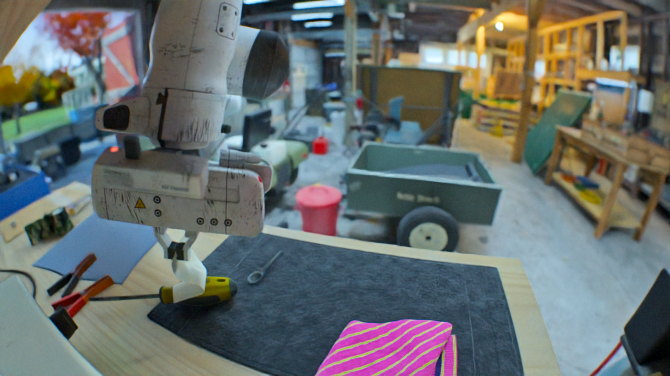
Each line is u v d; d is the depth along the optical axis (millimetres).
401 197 1670
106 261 369
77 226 459
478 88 6418
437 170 2012
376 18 5793
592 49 3818
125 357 219
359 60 10352
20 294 123
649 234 1641
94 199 224
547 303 1245
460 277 357
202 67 211
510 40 8027
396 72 3733
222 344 259
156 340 251
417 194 1631
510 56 8357
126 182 171
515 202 2481
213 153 954
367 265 393
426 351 235
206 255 411
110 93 3722
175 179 178
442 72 3526
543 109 6609
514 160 3690
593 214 1890
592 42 3762
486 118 5760
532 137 3818
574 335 987
